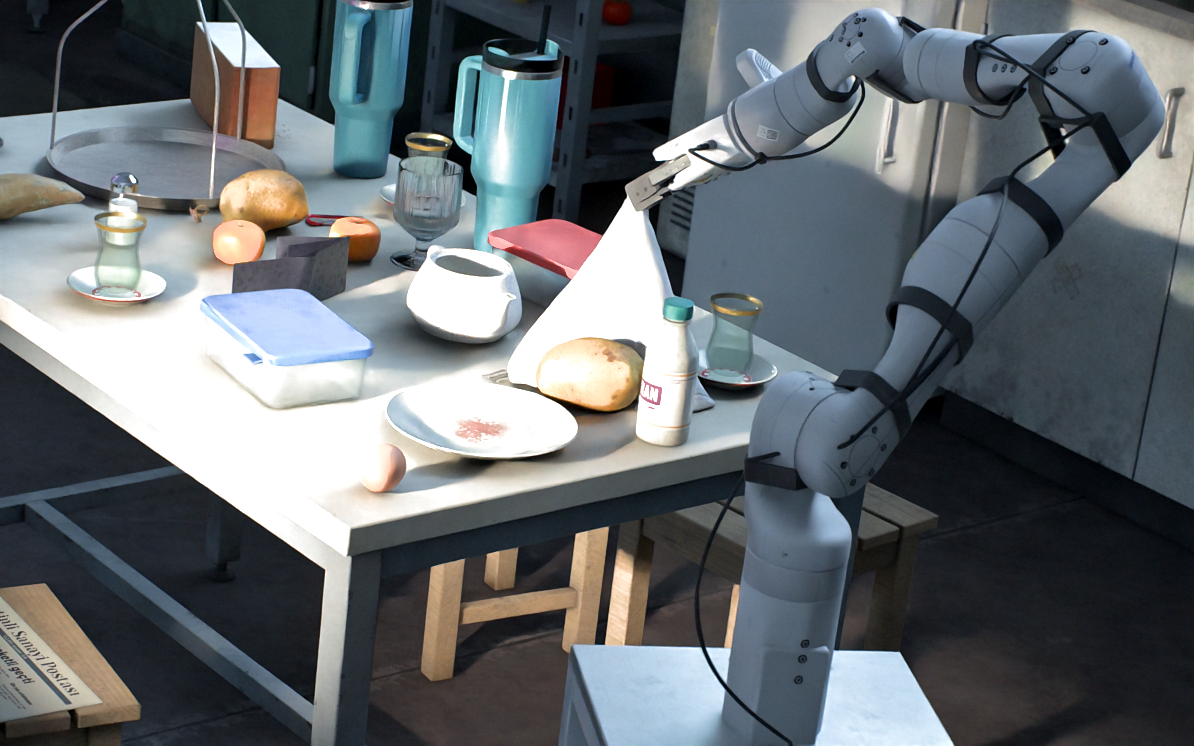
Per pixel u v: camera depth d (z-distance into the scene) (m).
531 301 3.372
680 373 2.964
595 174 6.025
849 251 5.152
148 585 3.797
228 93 3.788
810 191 5.208
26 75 6.687
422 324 3.204
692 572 4.501
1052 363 4.934
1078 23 4.780
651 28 6.049
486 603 4.065
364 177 3.743
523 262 3.502
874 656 2.765
